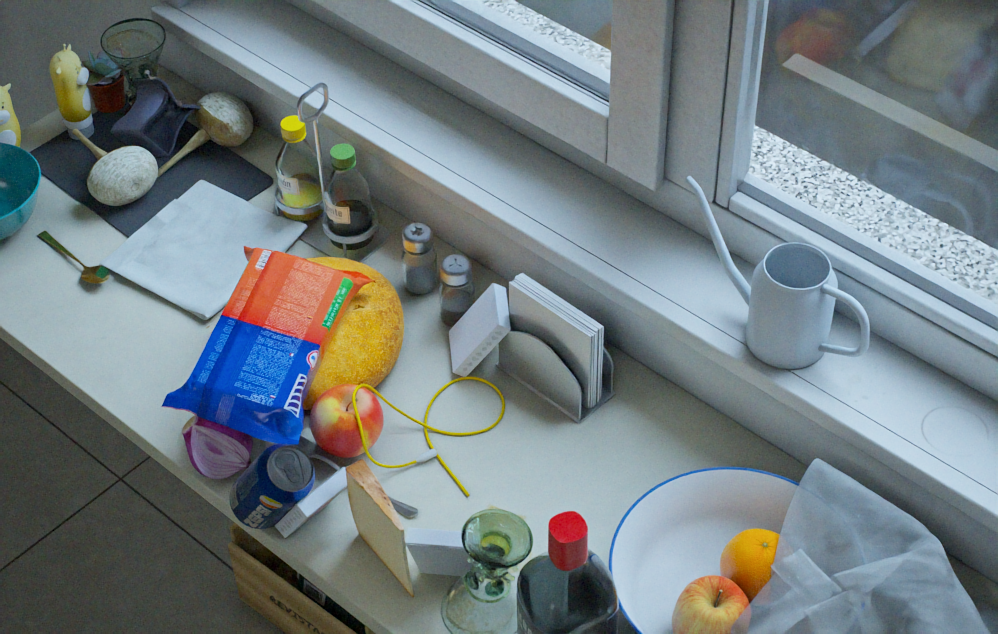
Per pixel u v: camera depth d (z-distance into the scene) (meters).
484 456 1.892
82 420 3.129
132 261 2.108
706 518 1.786
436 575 1.785
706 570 1.773
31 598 2.864
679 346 1.915
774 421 1.872
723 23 1.729
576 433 1.912
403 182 2.121
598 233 1.951
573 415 1.925
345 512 1.844
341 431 1.842
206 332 2.031
